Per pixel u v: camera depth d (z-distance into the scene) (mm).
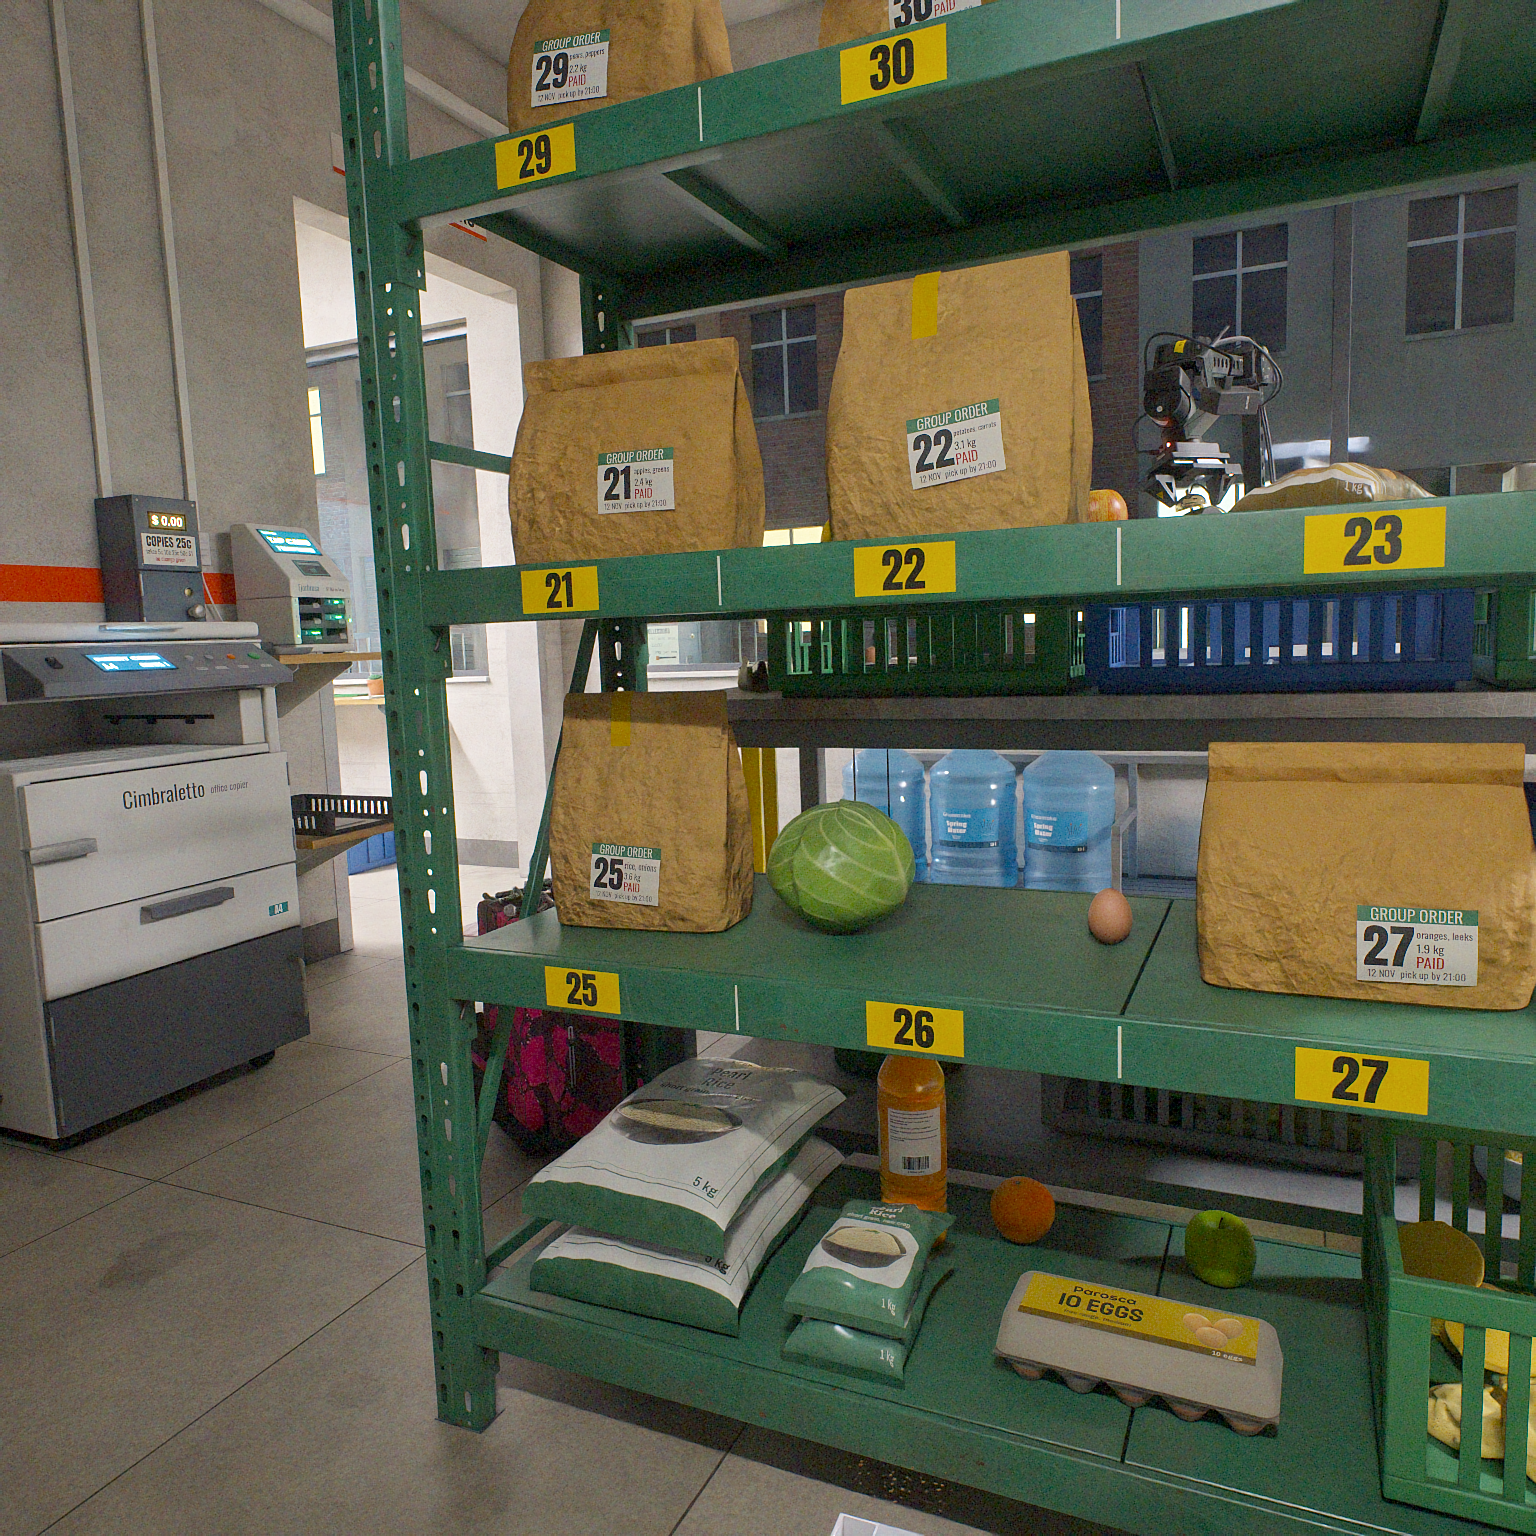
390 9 1128
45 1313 1551
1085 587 896
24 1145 2095
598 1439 1266
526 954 1183
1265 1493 940
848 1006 1026
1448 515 788
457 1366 1282
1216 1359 1004
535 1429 1286
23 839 1935
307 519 3214
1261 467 2174
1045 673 1382
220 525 2956
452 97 3675
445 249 3714
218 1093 2311
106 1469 1247
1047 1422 1033
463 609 1155
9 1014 2002
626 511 1168
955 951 1137
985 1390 1080
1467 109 1091
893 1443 1060
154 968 2140
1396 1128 1198
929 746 1475
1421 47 966
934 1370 1112
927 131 1096
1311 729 1284
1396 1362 900
